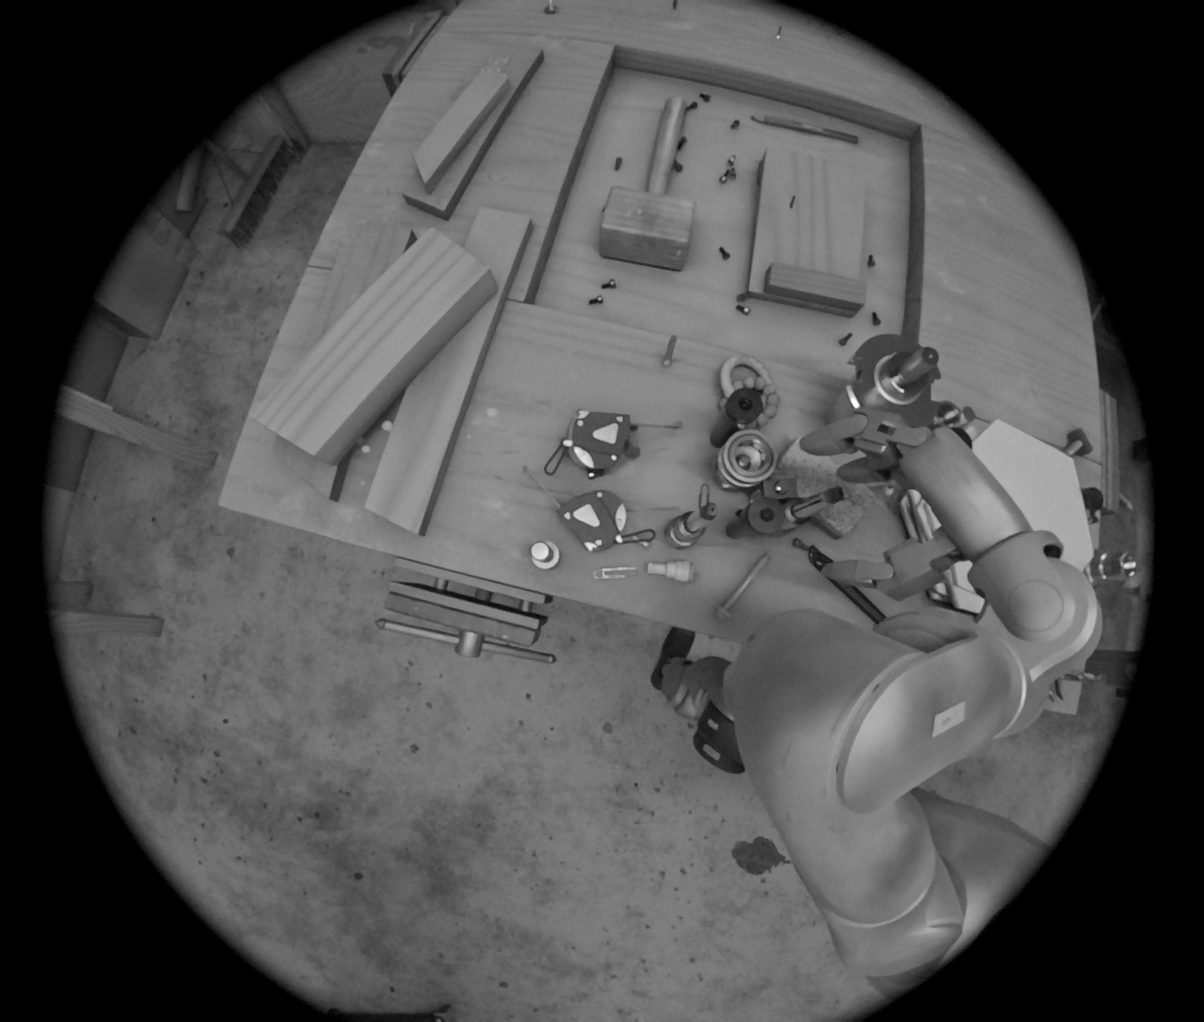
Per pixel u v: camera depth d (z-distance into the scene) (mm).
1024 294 588
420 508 529
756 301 632
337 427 496
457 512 550
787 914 1241
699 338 625
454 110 585
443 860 1271
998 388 568
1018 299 587
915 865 183
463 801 1294
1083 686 1314
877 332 626
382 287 518
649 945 1234
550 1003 1209
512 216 579
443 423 542
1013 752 1292
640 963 1226
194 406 1460
